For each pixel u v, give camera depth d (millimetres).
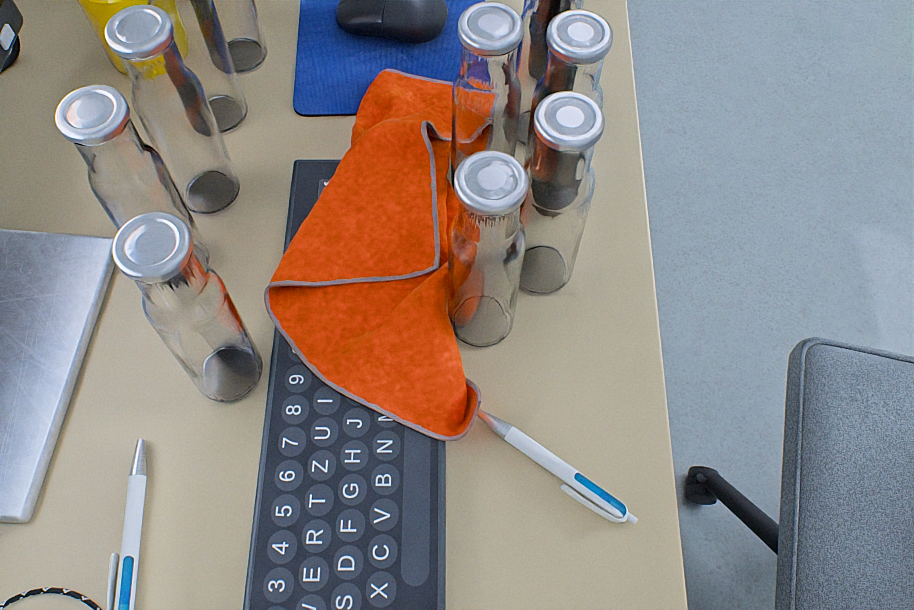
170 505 585
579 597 556
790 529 863
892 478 879
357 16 783
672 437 1379
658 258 1549
